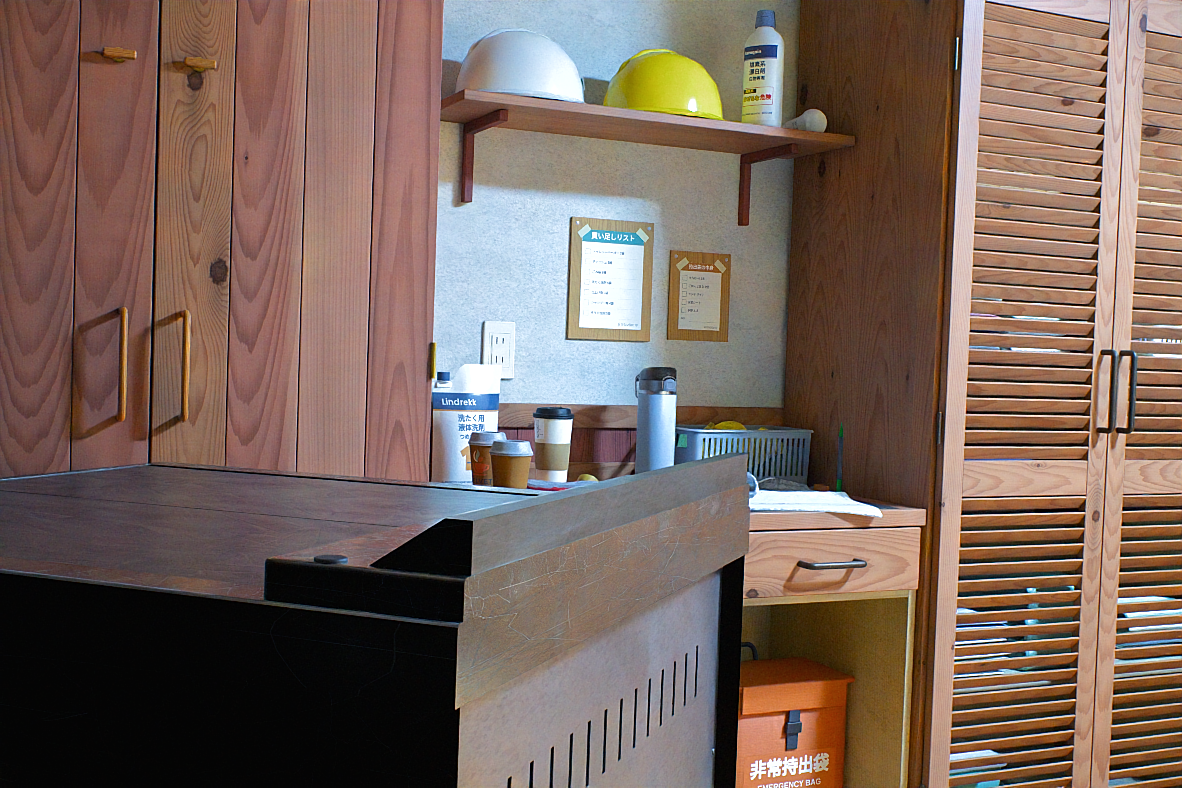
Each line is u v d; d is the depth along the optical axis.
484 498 1.619
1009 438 2.646
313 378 2.120
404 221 2.171
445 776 0.889
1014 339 2.632
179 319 2.029
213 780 0.956
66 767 1.004
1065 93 2.668
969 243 2.567
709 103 2.686
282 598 0.930
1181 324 2.839
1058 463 2.691
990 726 2.649
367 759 0.910
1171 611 2.975
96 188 1.971
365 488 1.682
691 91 2.659
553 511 1.022
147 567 1.054
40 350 1.949
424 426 2.202
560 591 1.041
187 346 1.998
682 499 1.348
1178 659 2.862
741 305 3.014
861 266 2.794
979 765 2.659
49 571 1.010
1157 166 2.779
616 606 1.169
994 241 2.601
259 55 2.061
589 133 2.778
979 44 2.555
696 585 1.512
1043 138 2.649
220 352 2.057
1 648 1.024
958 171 2.548
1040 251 2.662
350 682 0.902
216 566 1.070
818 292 2.935
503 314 2.773
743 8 2.979
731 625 1.618
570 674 1.149
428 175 2.184
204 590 0.956
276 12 2.069
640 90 2.646
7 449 1.937
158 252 2.012
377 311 2.159
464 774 0.958
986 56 2.567
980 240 2.586
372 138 2.142
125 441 2.005
